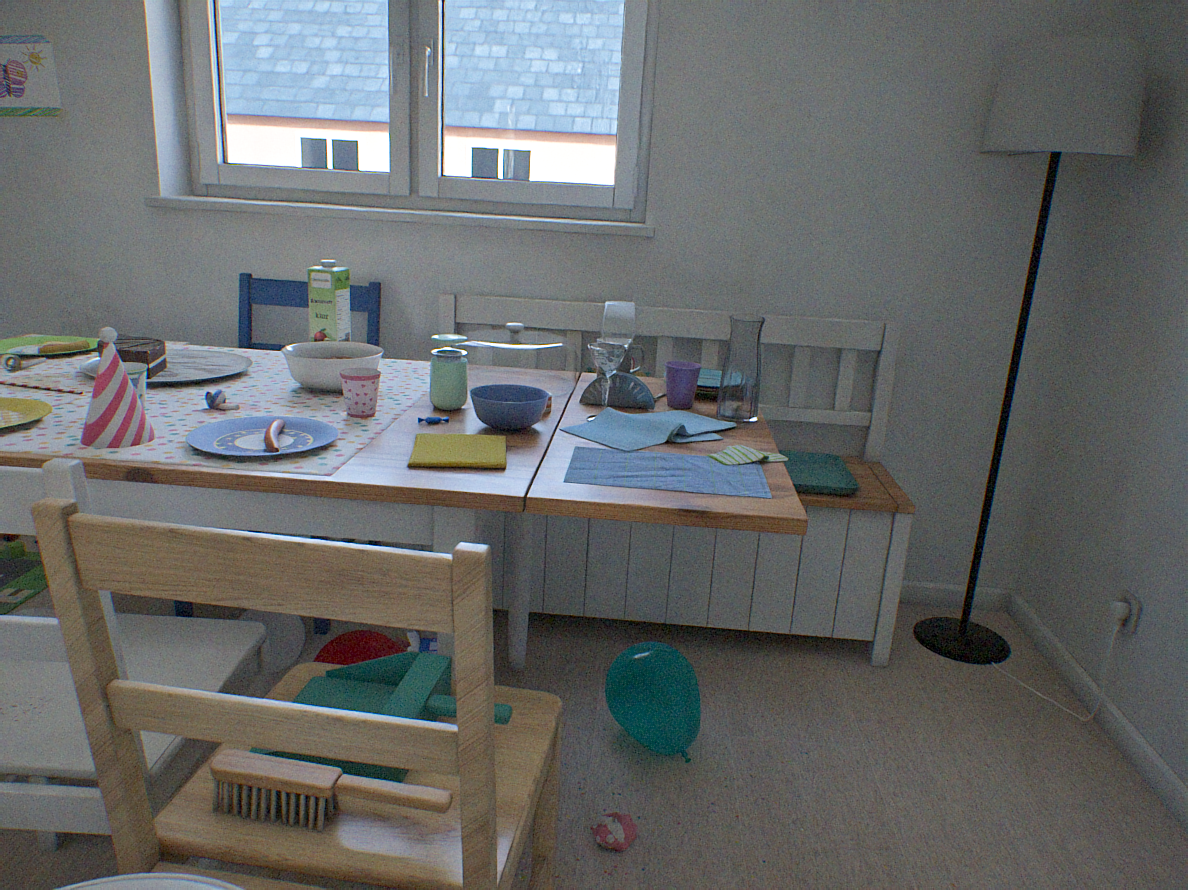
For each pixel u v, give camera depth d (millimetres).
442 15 2533
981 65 2297
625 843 1629
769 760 1928
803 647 2422
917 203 2404
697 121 2386
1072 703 2223
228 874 966
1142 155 2153
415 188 2661
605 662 2287
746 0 2294
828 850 1671
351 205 2692
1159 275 2042
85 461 1293
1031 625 2530
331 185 2655
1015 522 2637
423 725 829
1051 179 2139
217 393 1600
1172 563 1911
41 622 973
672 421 1579
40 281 2648
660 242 2483
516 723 1231
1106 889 1615
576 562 2330
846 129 2364
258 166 2657
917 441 2589
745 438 1623
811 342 2479
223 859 978
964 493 2623
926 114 2339
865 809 1790
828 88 2339
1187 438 1891
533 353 2555
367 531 1374
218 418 1550
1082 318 2393
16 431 1412
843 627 2327
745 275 2491
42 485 900
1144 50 1958
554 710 1266
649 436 1581
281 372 1928
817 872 1615
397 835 1009
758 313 2519
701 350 2561
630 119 2541
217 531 776
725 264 2487
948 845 1703
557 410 1743
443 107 2604
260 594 788
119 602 2451
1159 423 1998
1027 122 2016
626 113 2537
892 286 2470
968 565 2686
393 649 1920
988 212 2397
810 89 2343
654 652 1936
